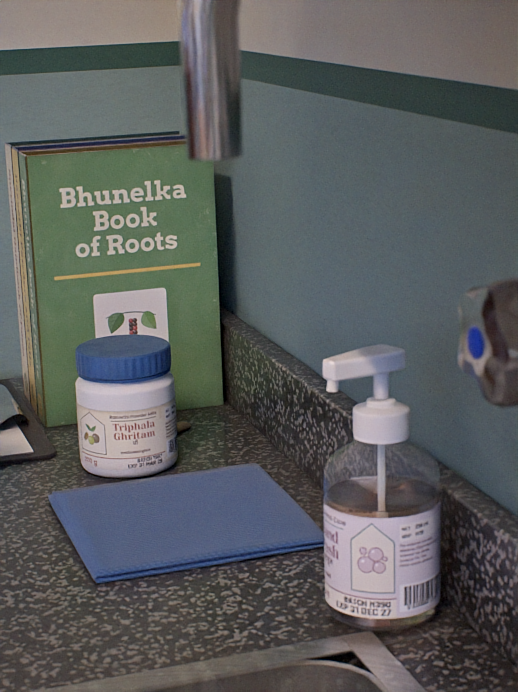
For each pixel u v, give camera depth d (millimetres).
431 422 866
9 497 1019
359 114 921
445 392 842
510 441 769
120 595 853
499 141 744
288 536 913
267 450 1099
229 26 465
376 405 783
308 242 1041
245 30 1126
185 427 1152
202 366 1203
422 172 839
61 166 1128
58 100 1299
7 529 961
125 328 1174
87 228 1145
